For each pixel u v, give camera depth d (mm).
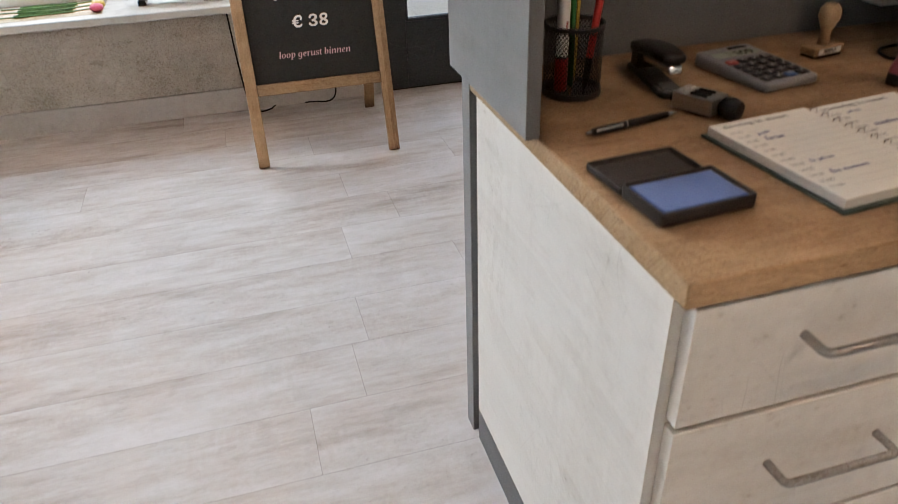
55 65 2848
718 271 626
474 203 1229
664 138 871
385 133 2875
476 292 1327
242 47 2487
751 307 657
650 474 773
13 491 1405
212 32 2952
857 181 732
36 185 2560
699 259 643
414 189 2452
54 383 1668
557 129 904
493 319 1233
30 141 2906
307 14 2519
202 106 3077
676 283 631
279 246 2159
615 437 826
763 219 700
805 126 855
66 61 2852
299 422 1541
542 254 951
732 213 712
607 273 772
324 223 2270
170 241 2202
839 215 703
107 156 2758
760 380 714
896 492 908
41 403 1612
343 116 3044
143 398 1617
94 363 1724
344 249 2134
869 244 657
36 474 1439
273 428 1528
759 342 685
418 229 2222
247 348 1756
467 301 1366
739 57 1072
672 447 728
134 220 2321
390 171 2577
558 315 933
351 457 1454
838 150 795
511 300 1116
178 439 1509
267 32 2500
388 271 2028
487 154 1105
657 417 728
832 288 676
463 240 2159
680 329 672
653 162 808
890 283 696
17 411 1593
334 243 2165
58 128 2957
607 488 876
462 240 2159
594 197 759
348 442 1489
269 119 3038
